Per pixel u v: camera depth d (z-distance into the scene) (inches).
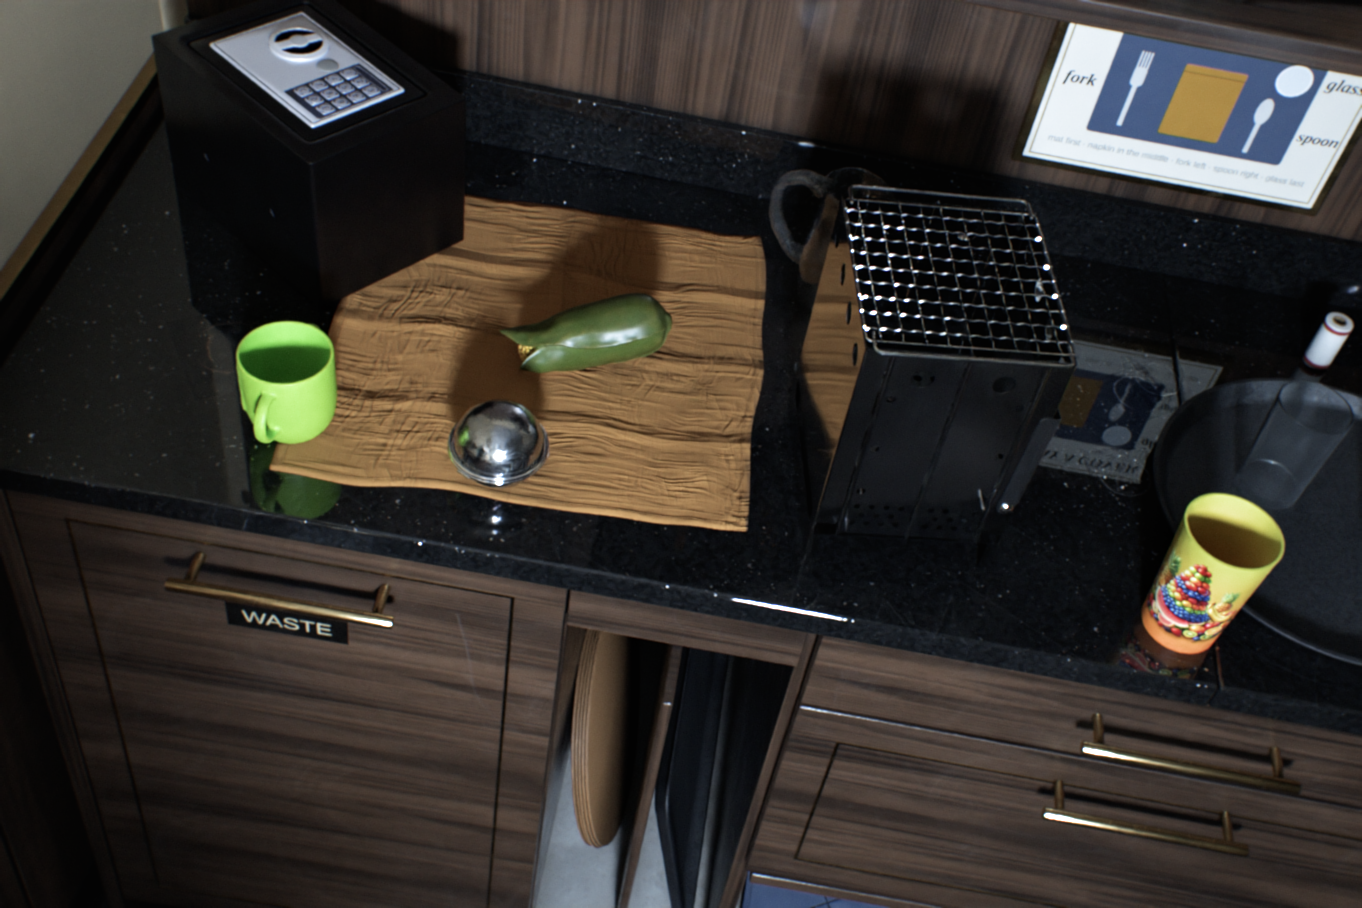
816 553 51.51
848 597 50.43
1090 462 56.55
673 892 71.04
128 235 56.87
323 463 50.85
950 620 50.44
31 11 52.51
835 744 56.69
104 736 61.78
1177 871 60.42
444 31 60.78
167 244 56.87
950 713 54.46
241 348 49.43
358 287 56.47
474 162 63.00
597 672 70.35
